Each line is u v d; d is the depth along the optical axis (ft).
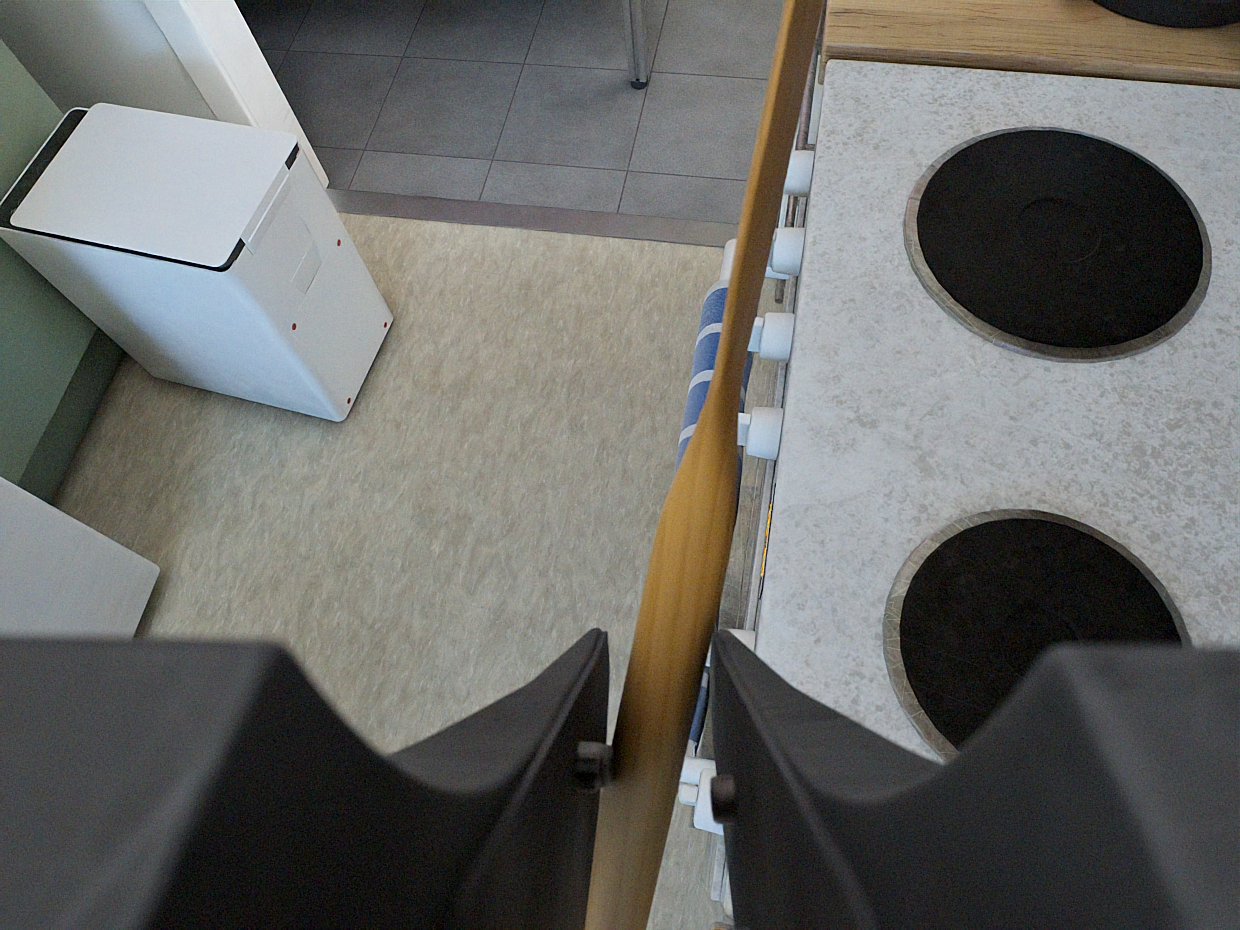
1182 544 1.515
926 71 2.049
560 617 4.572
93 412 5.367
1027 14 2.068
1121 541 1.526
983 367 1.697
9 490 3.652
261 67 5.091
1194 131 1.907
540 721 0.280
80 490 5.150
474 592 4.670
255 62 5.027
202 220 3.925
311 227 4.376
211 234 3.883
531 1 6.689
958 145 1.925
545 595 4.630
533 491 4.897
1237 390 1.631
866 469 1.626
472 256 5.655
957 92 2.012
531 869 0.236
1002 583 1.486
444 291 5.552
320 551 4.849
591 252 5.586
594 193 5.797
